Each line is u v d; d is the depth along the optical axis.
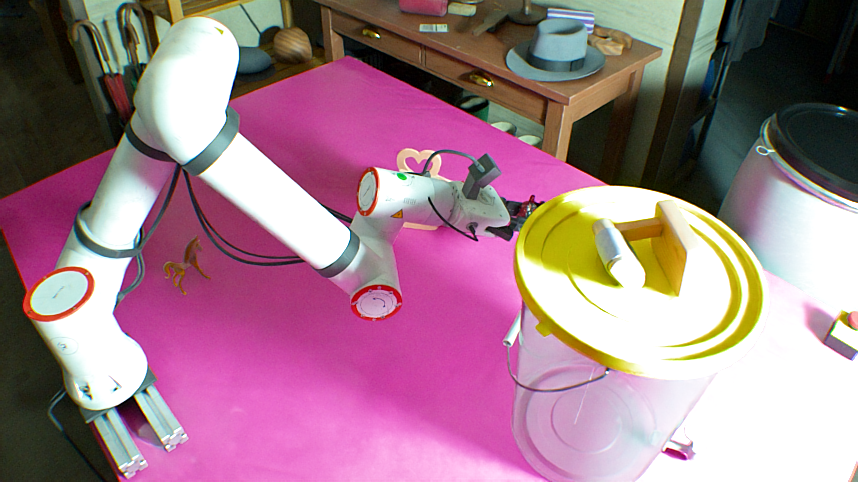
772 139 1.235
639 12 1.869
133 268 1.223
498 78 1.786
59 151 2.893
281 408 0.970
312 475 0.877
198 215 0.912
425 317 1.133
